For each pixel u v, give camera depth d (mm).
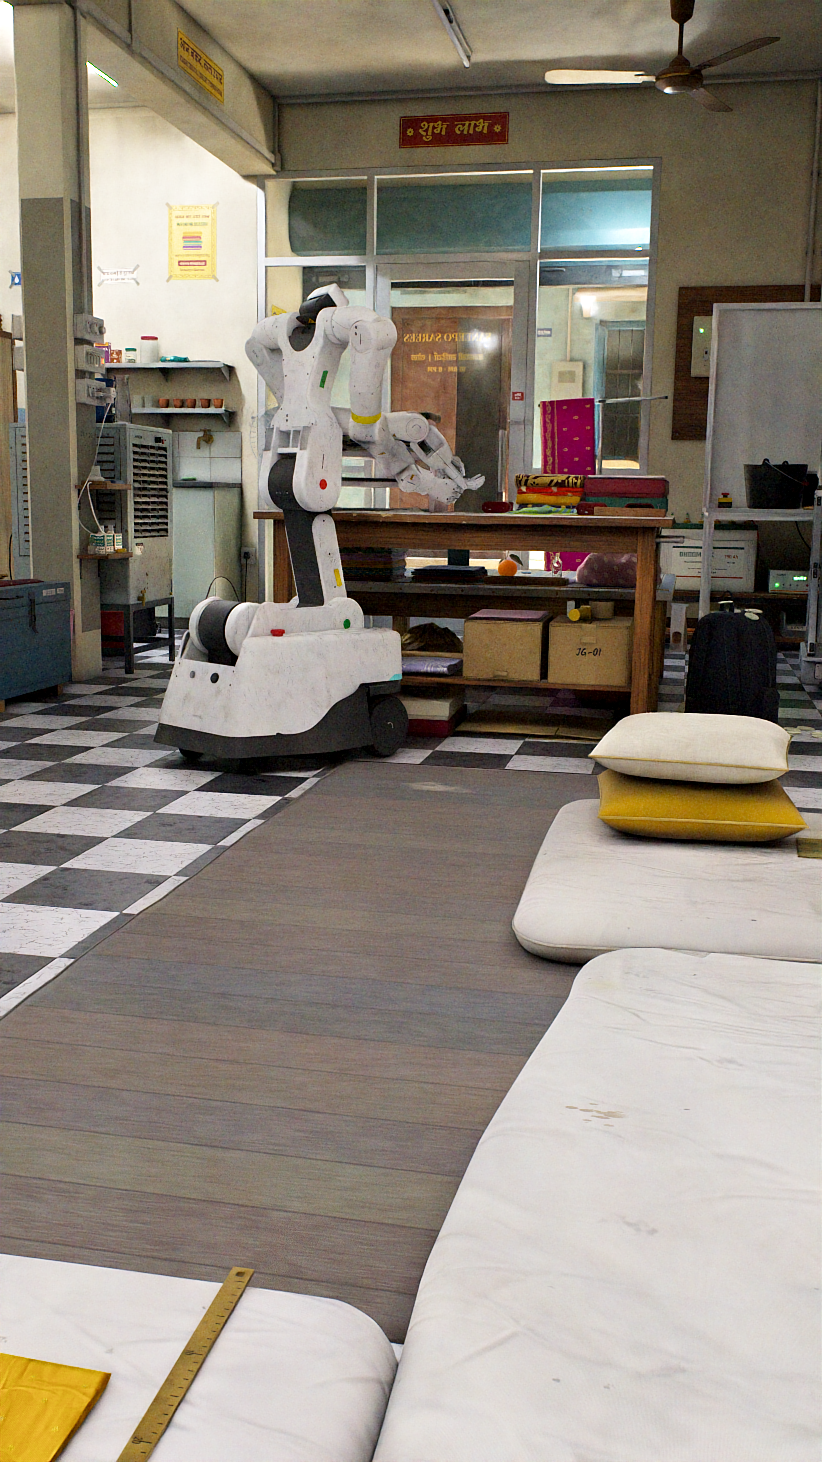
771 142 6986
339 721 3703
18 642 4689
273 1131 1575
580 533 4000
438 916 2405
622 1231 1220
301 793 3420
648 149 7119
